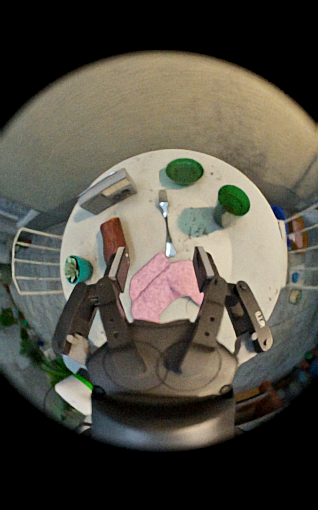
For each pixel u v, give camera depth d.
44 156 0.283
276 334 0.667
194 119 0.275
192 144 0.442
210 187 0.307
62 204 0.927
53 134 0.176
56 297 1.280
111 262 0.102
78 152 0.401
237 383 0.612
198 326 0.052
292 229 0.690
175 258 0.303
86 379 0.227
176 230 0.311
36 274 1.496
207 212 0.301
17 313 1.861
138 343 0.050
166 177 0.337
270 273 0.244
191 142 0.429
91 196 0.276
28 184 0.411
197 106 0.192
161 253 0.302
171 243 0.305
